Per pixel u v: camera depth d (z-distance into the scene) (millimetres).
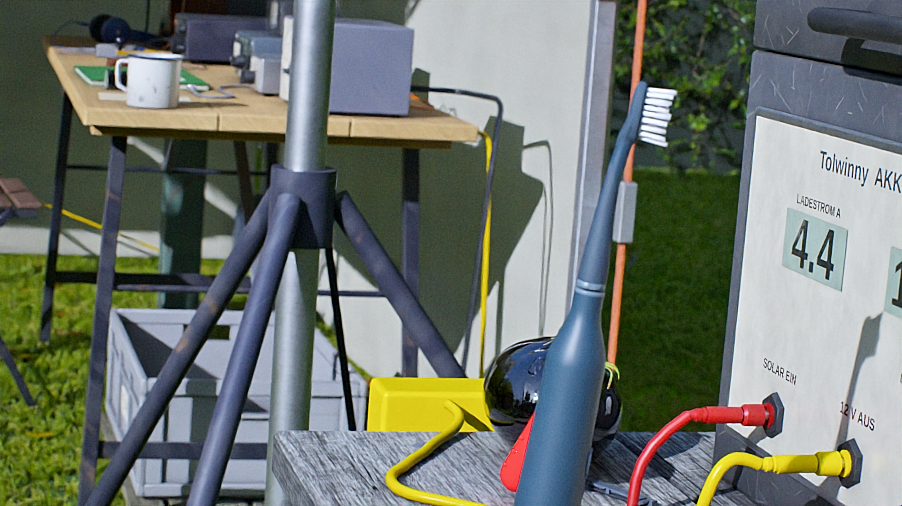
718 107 9161
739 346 1013
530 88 3249
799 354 940
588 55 2797
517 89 3319
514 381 1017
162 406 2153
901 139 851
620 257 2813
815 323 923
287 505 1988
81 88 3141
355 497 961
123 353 3502
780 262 965
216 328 4803
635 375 4682
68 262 5589
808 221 933
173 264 4825
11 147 5565
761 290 987
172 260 4823
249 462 3303
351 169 4696
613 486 999
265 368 3880
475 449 1071
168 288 3049
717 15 9076
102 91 3112
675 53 9025
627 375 4649
